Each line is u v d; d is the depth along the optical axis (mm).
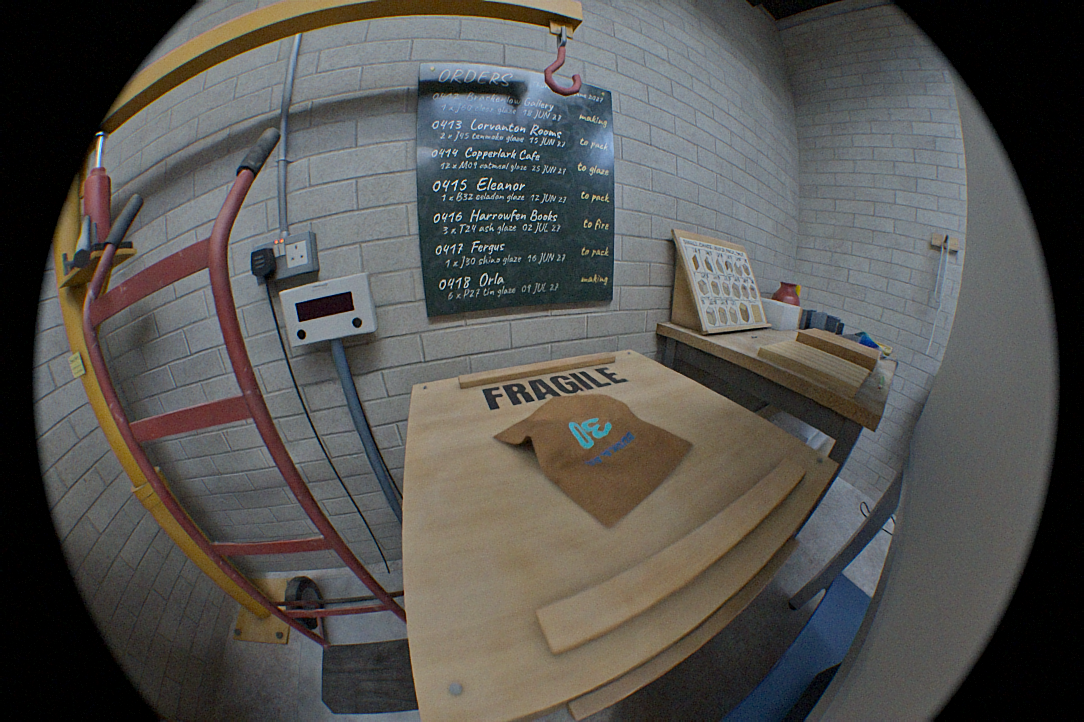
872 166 518
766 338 725
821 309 1051
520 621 177
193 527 213
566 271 669
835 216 818
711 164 707
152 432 152
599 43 425
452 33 318
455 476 341
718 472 326
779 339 723
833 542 697
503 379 610
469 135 453
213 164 226
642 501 296
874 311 763
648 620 170
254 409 226
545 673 136
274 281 403
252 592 295
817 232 947
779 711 197
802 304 1157
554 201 585
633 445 393
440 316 611
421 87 361
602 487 315
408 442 405
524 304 663
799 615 503
